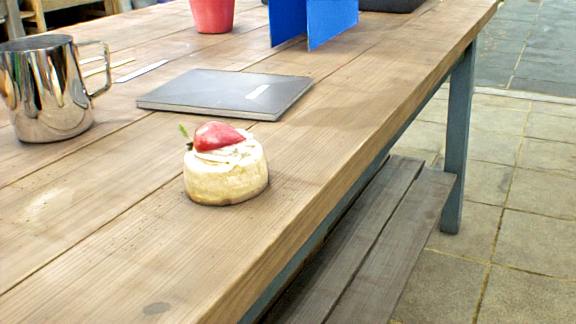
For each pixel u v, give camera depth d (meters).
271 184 0.493
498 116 2.779
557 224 1.826
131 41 1.020
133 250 0.394
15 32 1.947
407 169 1.703
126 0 5.024
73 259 0.382
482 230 1.793
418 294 1.493
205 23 1.067
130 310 0.334
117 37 1.052
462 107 1.586
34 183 0.489
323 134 0.602
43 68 0.540
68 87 0.566
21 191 0.474
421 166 1.737
